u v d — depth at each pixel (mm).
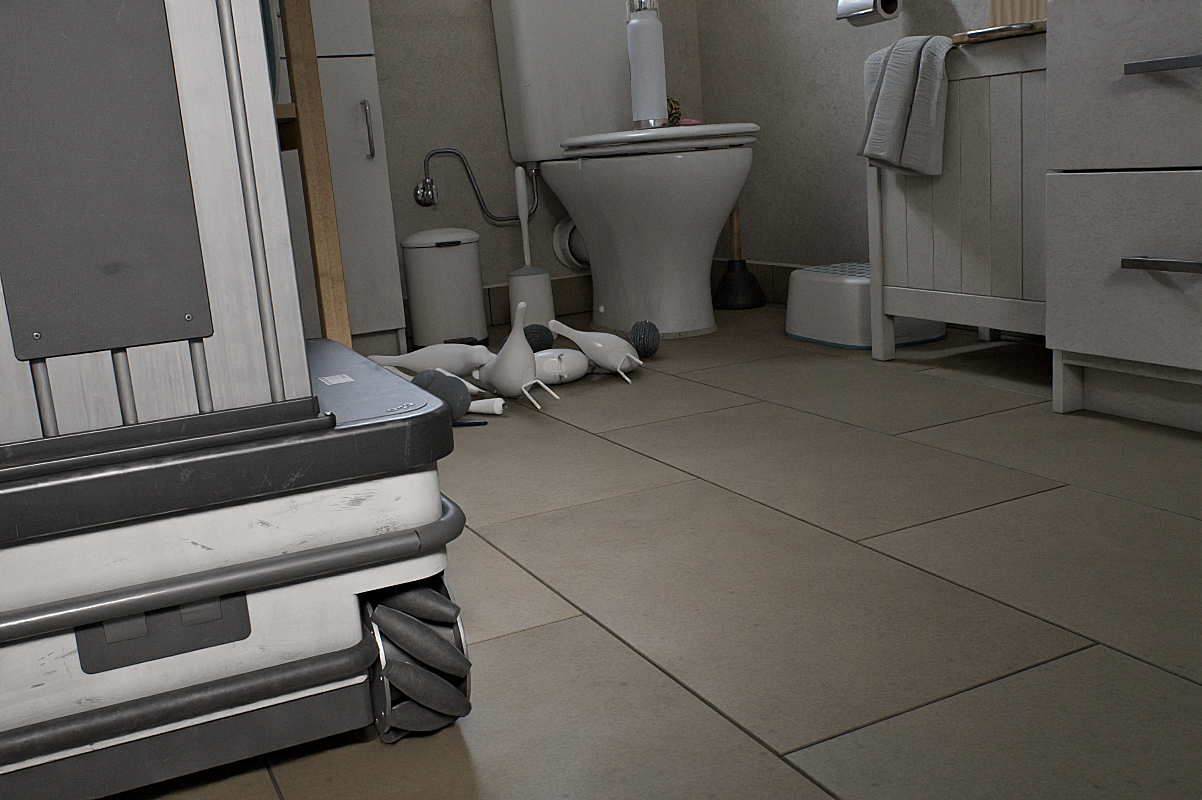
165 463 689
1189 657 871
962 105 1804
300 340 728
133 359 689
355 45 2371
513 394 1956
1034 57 1662
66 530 672
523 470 1535
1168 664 863
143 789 799
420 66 2718
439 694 797
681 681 898
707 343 2394
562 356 2056
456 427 1815
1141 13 1375
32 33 639
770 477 1416
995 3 2079
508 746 818
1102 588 1009
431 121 2750
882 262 2032
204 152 688
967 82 1787
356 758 818
